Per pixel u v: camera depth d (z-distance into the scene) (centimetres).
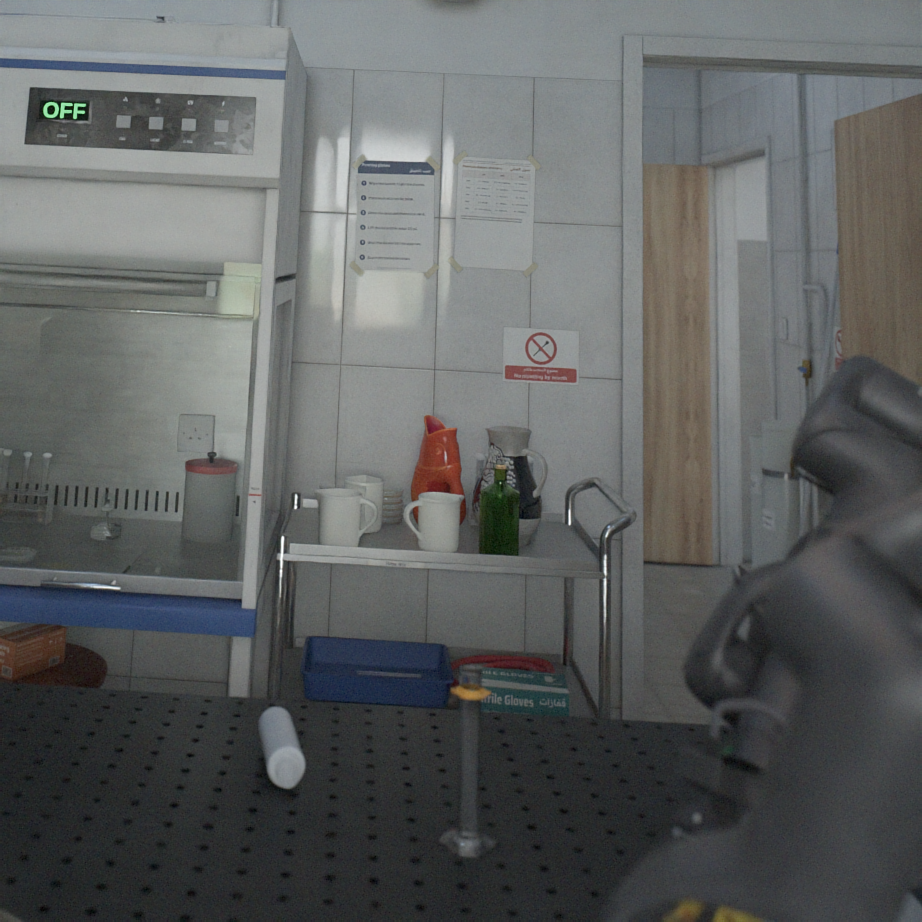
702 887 64.2
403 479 303.1
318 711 178.9
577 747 170.1
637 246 311.7
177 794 149.3
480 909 126.1
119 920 120.6
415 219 316.0
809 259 485.1
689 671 114.2
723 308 626.0
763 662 113.1
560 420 304.8
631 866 136.8
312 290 313.3
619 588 296.4
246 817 144.1
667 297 624.1
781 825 62.4
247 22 328.2
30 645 251.8
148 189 251.1
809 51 320.5
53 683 246.7
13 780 150.8
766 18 323.9
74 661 260.5
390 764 161.3
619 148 318.1
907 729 59.7
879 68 323.0
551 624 295.2
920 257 355.5
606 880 133.3
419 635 295.7
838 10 323.7
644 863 68.7
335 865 133.8
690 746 172.4
